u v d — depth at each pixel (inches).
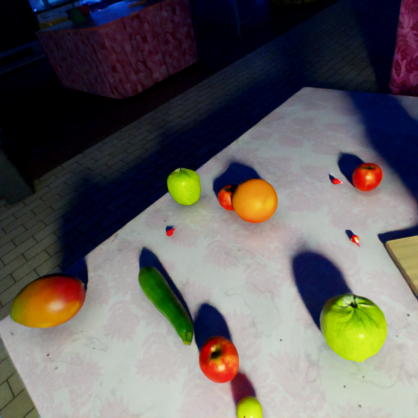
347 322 16.46
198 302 24.01
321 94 46.37
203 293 24.53
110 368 21.59
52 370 22.44
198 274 26.06
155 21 157.29
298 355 19.49
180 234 30.25
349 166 32.30
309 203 29.50
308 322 20.93
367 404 16.83
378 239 24.69
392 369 17.79
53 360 23.03
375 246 24.26
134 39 152.19
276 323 21.37
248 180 27.53
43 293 23.12
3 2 295.80
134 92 162.58
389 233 24.89
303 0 237.82
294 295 22.65
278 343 20.32
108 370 21.51
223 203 30.02
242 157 38.17
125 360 21.79
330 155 34.47
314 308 21.57
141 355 21.80
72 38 158.32
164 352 21.59
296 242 26.29
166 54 167.44
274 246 26.51
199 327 22.42
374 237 24.92
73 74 184.85
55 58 188.77
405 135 34.17
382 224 25.72
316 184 31.33
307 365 18.95
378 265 22.96
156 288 23.50
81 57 164.43
